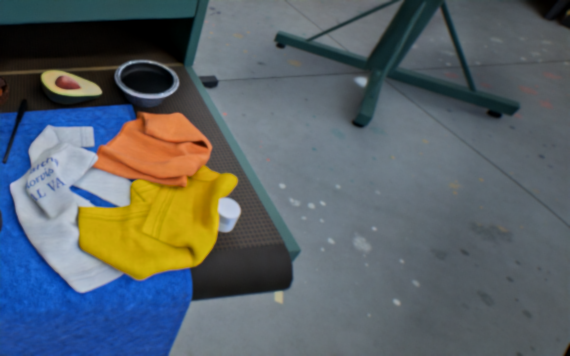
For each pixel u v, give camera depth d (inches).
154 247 17.52
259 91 83.43
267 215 19.96
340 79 87.37
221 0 120.56
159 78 27.73
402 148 70.21
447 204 60.58
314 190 62.42
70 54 32.11
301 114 77.50
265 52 96.27
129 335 19.74
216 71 89.29
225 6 117.14
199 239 17.73
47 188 19.58
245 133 72.93
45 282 17.12
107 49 32.82
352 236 55.89
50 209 19.08
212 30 104.94
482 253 54.11
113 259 16.96
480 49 98.50
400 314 47.53
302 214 58.78
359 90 84.13
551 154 69.43
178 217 19.24
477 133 73.62
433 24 109.31
